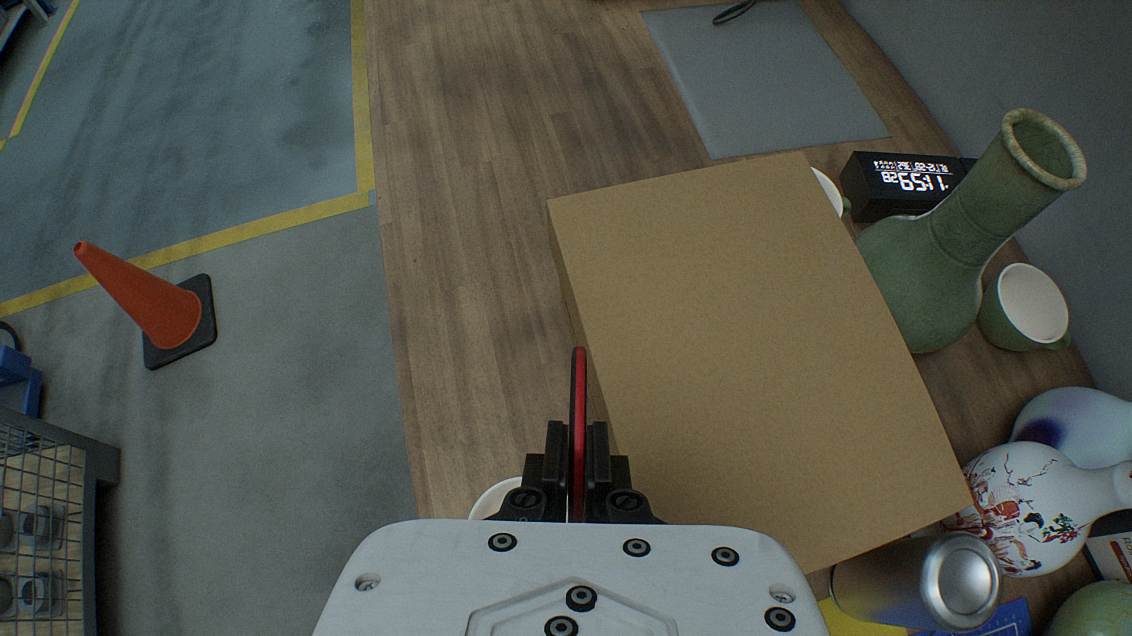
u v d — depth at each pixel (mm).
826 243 390
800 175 418
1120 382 451
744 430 335
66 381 1505
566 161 634
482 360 534
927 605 284
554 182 622
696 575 103
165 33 2293
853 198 577
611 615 94
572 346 536
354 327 1537
